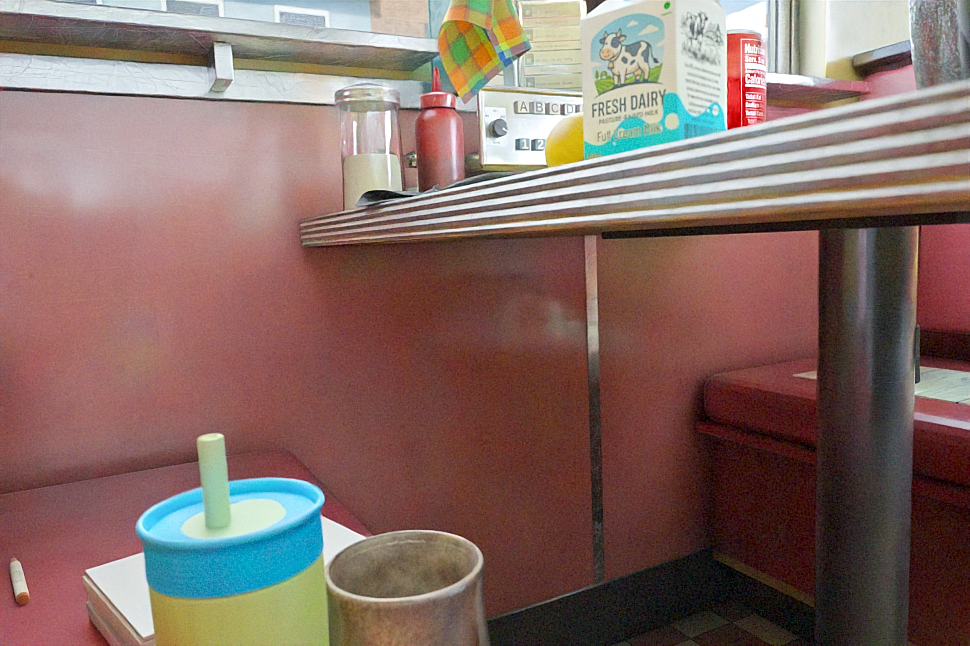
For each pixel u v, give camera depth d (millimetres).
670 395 1274
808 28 1417
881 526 601
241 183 905
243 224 911
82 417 843
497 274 1089
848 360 596
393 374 1023
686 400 1293
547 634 1182
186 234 880
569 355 1164
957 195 214
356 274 985
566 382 1166
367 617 332
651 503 1274
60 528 674
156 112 854
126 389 863
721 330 1320
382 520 1034
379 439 1021
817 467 640
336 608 344
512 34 702
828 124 249
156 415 881
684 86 376
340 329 981
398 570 408
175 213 872
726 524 1310
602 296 1186
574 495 1192
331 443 988
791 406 1114
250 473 817
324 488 770
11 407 809
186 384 894
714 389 1255
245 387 928
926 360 1310
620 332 1209
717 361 1321
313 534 322
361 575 396
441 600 335
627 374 1224
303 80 923
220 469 319
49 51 799
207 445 315
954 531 947
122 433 865
